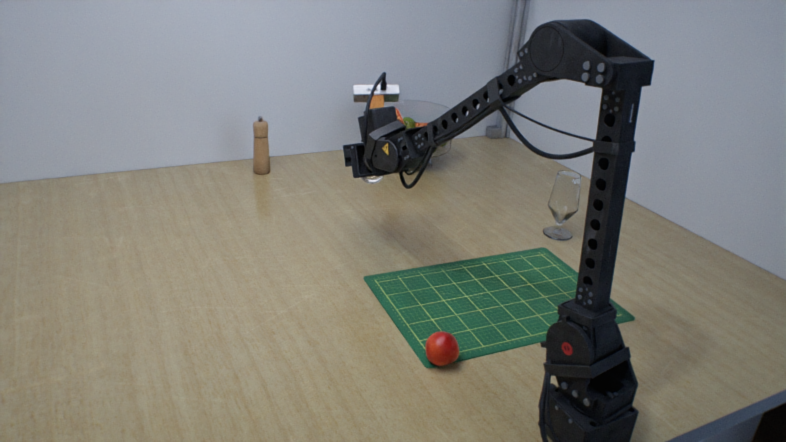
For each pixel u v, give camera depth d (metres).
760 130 1.364
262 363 0.983
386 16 1.813
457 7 1.909
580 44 0.713
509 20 2.018
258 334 1.050
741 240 1.441
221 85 1.674
